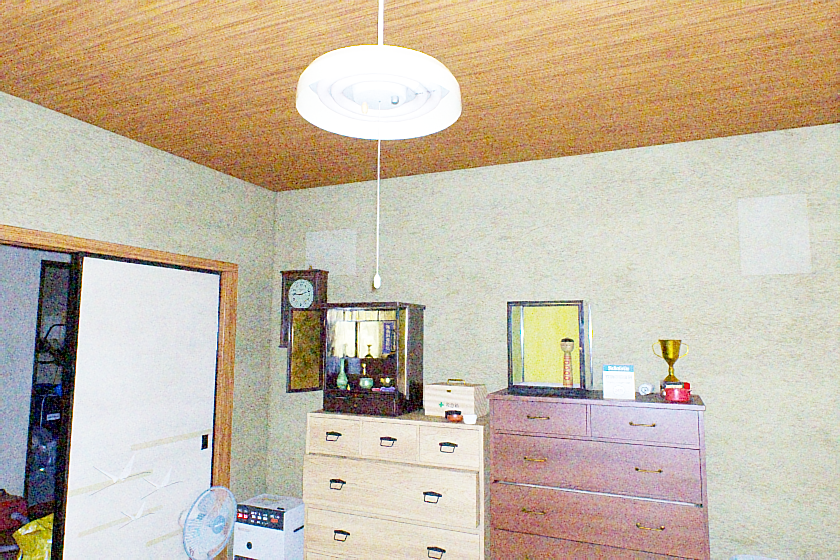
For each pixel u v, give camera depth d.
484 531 2.610
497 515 2.541
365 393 3.009
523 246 3.126
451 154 3.053
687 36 1.833
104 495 2.673
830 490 2.450
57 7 1.690
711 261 2.730
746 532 2.562
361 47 1.287
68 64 2.050
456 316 3.251
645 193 2.886
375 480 2.798
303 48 1.925
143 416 2.889
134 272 2.871
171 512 3.029
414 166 3.277
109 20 1.759
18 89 2.265
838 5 1.656
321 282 3.578
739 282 2.672
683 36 1.833
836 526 2.429
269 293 3.797
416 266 3.389
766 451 2.561
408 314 2.753
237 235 3.530
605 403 2.424
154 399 2.955
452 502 2.622
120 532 2.744
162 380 3.006
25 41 1.889
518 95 2.293
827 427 2.476
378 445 2.866
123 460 2.773
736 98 2.310
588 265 2.970
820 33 1.810
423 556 2.709
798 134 2.630
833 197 2.549
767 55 1.954
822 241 2.550
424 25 1.776
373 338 3.417
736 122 2.570
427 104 1.533
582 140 2.821
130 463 2.809
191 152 3.045
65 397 2.550
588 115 2.498
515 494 2.517
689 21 1.745
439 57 1.982
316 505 2.983
